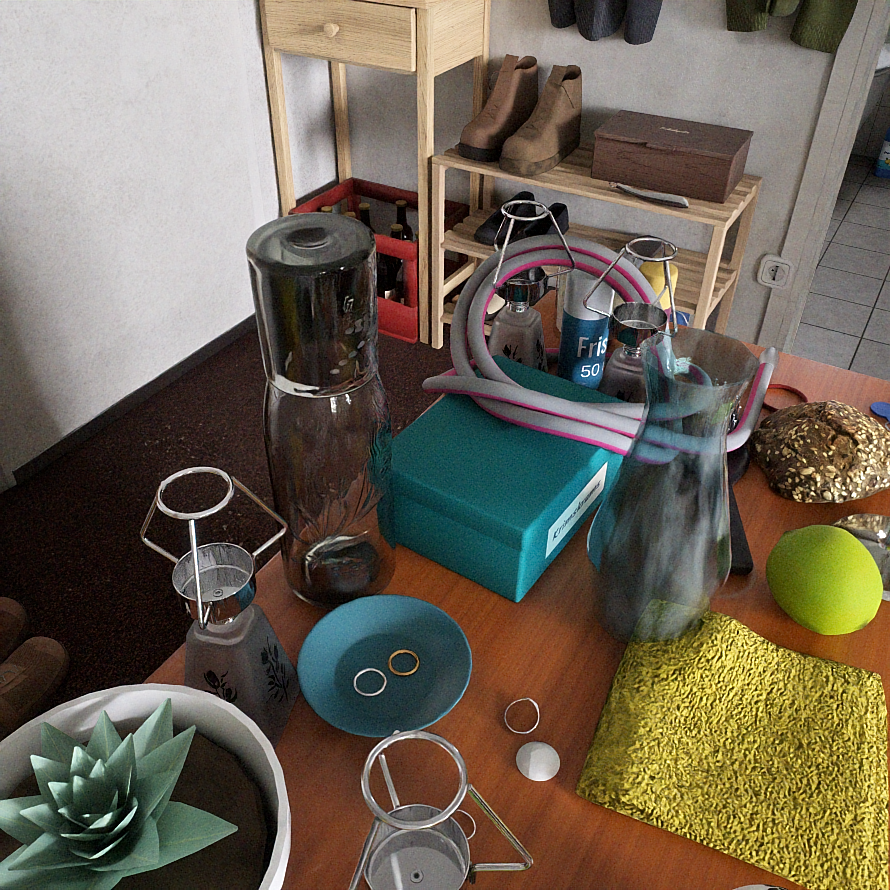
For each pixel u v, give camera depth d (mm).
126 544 1757
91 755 346
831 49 1742
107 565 1711
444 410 641
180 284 2121
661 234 2174
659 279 756
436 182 2066
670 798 470
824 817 463
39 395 1862
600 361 773
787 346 2242
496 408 622
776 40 1814
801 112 1862
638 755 485
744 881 443
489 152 1987
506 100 2025
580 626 574
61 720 383
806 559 540
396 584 603
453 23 1967
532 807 474
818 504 671
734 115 1935
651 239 636
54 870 322
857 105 1834
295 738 507
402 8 1864
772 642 565
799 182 1940
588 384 782
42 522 1807
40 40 1605
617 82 2029
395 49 1925
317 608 585
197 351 2244
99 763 329
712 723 510
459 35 2006
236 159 2150
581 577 609
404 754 499
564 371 782
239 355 2321
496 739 507
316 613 582
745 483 690
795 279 2049
